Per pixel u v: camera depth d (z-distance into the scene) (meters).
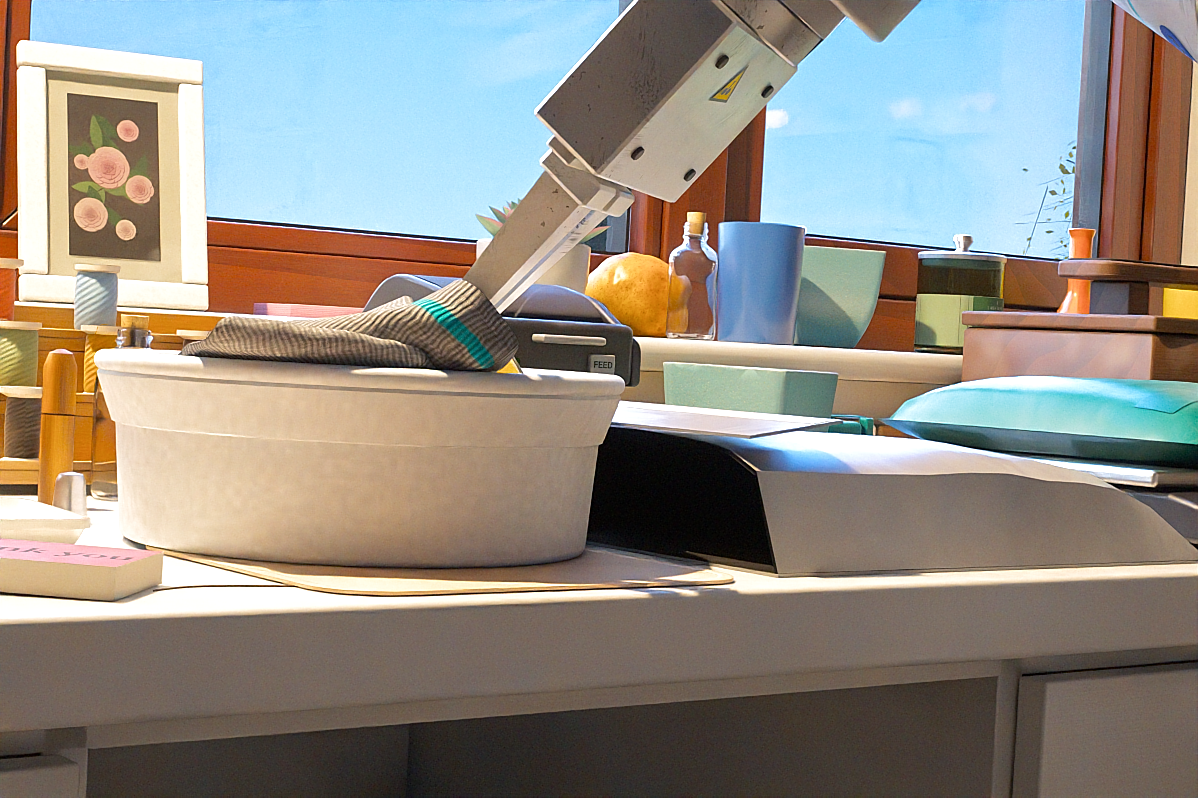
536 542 0.908
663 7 0.807
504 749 1.370
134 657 0.714
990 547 1.024
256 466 0.866
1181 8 0.767
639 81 0.810
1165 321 1.607
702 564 0.975
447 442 0.869
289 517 0.865
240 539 0.872
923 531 1.000
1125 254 2.306
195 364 0.864
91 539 0.943
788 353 1.667
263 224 1.677
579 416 0.912
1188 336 1.630
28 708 0.692
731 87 0.853
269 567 0.852
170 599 0.753
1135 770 1.081
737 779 1.192
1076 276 1.701
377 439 0.860
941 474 1.021
